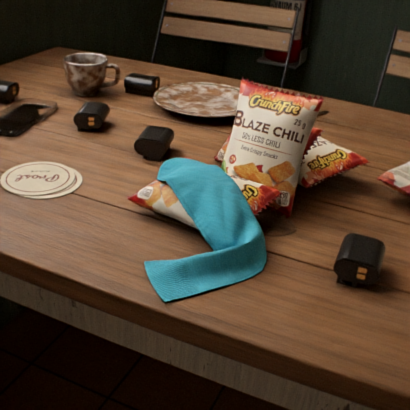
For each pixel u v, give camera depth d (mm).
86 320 671
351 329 534
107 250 624
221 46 2536
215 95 1093
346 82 2421
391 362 497
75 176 771
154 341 636
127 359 1501
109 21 1670
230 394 1417
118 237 648
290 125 684
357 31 2309
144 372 1464
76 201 715
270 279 597
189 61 2265
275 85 2564
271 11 1597
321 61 2428
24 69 1202
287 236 674
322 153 778
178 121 981
